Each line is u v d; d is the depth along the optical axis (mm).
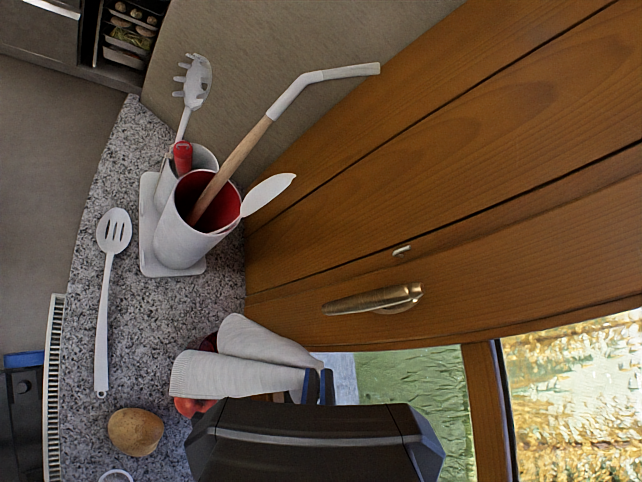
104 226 359
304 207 404
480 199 201
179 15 330
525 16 167
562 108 147
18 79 828
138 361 329
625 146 110
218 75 407
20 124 815
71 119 1022
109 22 870
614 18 106
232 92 428
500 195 187
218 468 64
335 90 378
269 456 73
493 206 193
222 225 389
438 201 234
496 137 193
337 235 336
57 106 974
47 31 751
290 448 77
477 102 210
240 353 233
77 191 973
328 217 356
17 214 744
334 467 68
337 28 303
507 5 181
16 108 808
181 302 417
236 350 237
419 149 259
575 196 136
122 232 385
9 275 664
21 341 624
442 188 232
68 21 755
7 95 778
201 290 452
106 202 379
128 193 413
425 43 265
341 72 253
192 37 359
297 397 184
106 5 797
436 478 77
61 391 234
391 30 285
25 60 862
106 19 865
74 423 228
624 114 109
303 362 171
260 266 481
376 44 306
